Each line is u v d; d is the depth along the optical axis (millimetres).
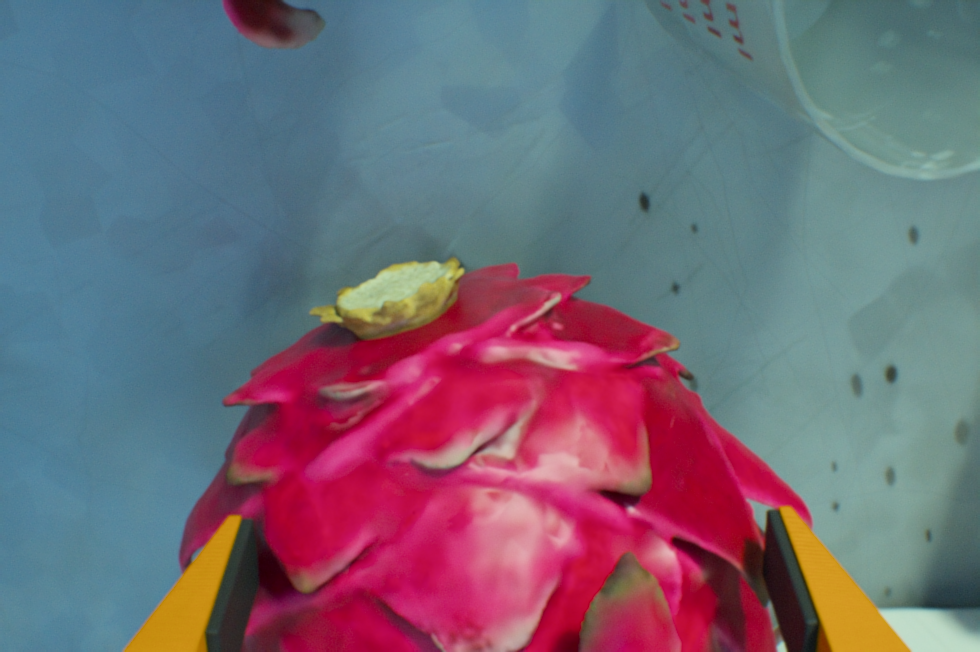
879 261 306
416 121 267
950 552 341
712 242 293
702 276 295
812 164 293
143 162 255
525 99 271
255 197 263
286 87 258
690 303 296
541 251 283
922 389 321
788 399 311
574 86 273
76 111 249
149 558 282
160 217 260
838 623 187
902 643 182
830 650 182
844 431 319
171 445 275
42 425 267
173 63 251
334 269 272
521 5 265
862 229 302
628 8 271
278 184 264
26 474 269
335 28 257
